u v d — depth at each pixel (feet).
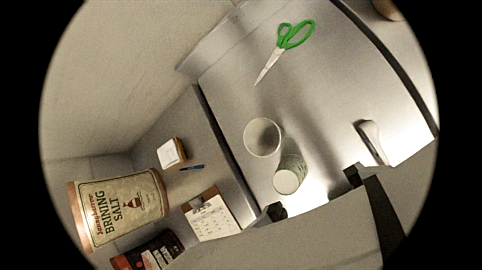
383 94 0.893
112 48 0.905
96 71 0.975
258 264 0.176
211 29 1.232
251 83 1.398
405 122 0.816
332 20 1.040
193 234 1.783
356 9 0.934
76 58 0.777
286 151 1.251
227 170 1.523
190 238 1.815
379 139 0.913
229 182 1.513
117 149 2.286
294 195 1.213
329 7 1.040
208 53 1.427
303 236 0.181
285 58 1.245
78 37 0.674
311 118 1.156
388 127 0.881
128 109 1.614
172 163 1.689
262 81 1.348
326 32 1.072
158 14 0.882
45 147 1.197
